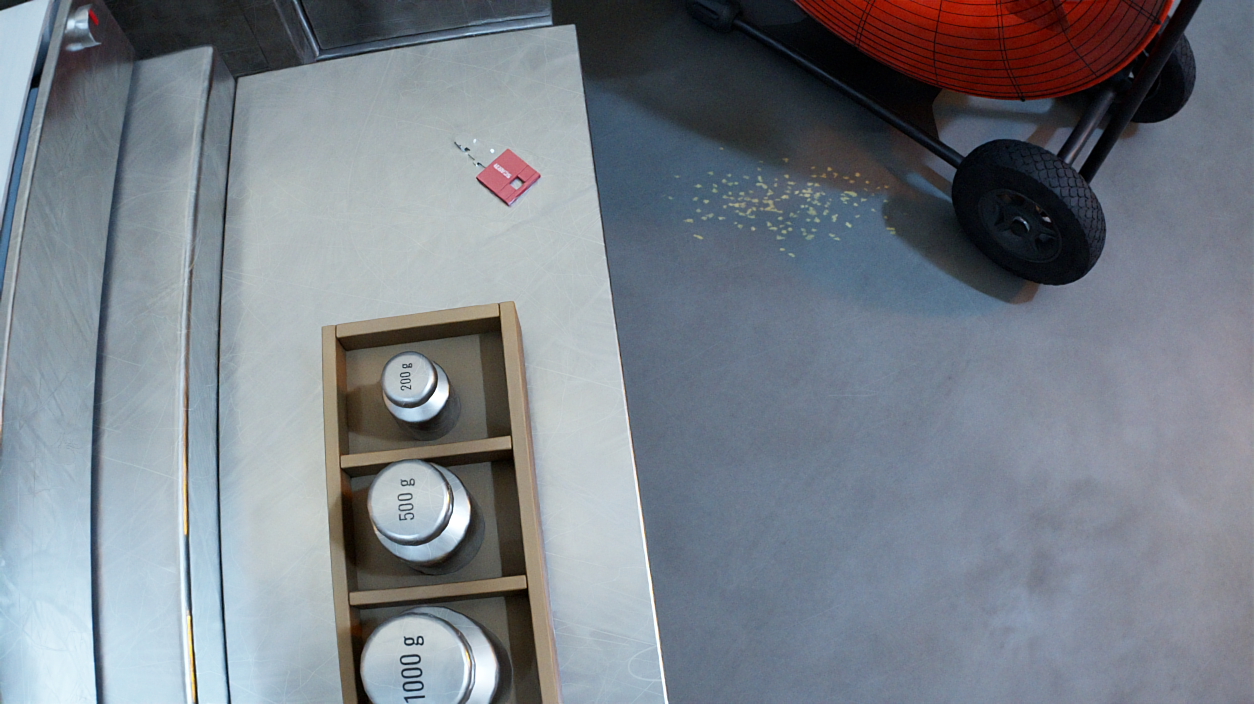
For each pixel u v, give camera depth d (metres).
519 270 0.474
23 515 0.329
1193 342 1.178
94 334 0.413
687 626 1.064
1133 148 1.285
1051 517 1.100
